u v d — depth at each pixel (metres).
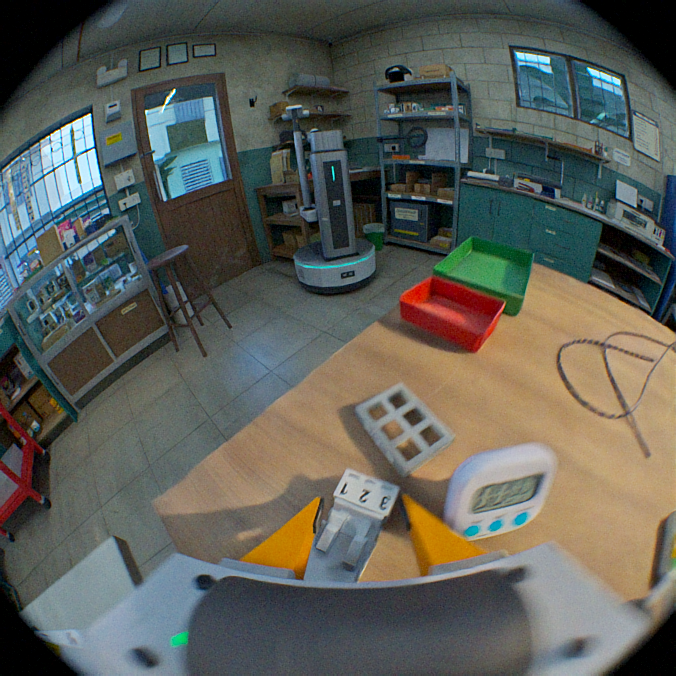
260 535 0.132
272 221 2.239
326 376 0.235
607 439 0.136
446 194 1.904
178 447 1.001
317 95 1.970
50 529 0.486
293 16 0.894
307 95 1.897
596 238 1.061
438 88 1.430
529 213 1.344
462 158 1.811
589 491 0.113
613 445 0.130
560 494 0.120
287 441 0.187
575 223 1.130
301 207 1.739
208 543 0.125
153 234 1.603
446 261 0.351
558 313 0.274
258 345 1.519
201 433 1.060
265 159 2.028
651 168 0.568
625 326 0.237
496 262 0.396
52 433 0.946
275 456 0.177
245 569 0.064
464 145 1.727
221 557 0.118
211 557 0.117
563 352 0.221
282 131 1.897
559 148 1.175
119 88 0.658
